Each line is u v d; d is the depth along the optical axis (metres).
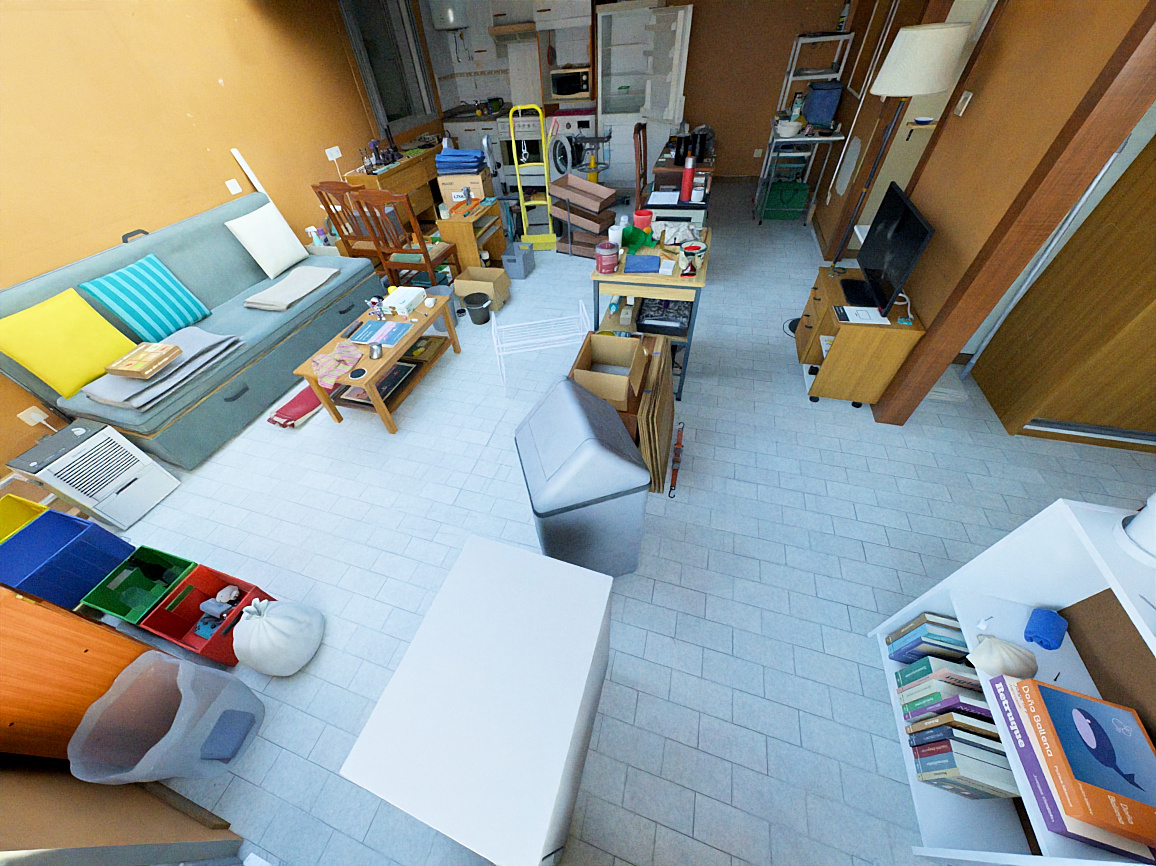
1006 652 0.980
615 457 1.110
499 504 1.960
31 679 1.008
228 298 2.900
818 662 1.398
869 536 1.702
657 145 4.423
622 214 4.654
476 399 2.531
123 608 1.694
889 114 2.740
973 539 1.660
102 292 2.229
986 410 2.141
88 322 2.161
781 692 1.346
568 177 3.811
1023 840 1.039
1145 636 0.673
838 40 4.060
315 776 1.288
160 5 2.499
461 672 0.832
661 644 1.474
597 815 1.174
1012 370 2.063
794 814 1.146
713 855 1.103
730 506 1.853
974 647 1.011
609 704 1.358
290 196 3.446
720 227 4.158
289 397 2.696
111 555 1.689
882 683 1.343
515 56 4.908
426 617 0.916
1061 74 1.362
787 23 4.084
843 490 1.867
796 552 1.677
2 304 1.987
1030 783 0.835
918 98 2.711
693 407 2.329
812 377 2.319
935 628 1.191
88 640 1.098
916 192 2.156
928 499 1.802
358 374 2.084
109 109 2.361
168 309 2.449
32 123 2.111
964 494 1.806
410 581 1.719
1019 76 1.554
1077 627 1.001
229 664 1.508
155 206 2.620
